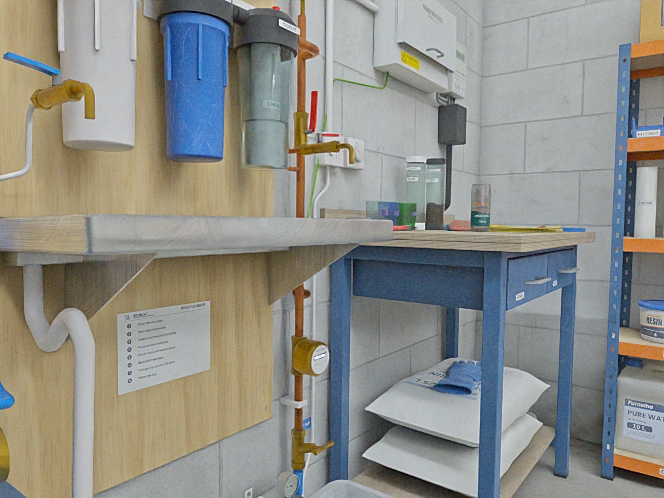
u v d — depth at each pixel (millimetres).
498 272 1109
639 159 1923
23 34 750
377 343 1646
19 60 610
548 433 1771
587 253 2051
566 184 2091
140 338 929
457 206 2125
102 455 879
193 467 1062
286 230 774
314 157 1345
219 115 884
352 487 952
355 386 1552
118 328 893
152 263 943
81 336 634
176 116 856
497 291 1112
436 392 1419
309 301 1353
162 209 956
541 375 2177
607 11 1976
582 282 2067
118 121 733
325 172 1386
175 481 1026
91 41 705
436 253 1200
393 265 1323
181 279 997
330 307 1430
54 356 806
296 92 1276
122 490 931
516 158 2211
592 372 2054
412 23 1521
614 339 1736
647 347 1679
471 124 2212
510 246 1062
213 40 861
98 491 875
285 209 1261
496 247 1081
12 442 761
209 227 654
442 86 1767
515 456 1501
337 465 1402
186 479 1048
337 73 1411
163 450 980
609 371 1749
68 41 708
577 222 2070
